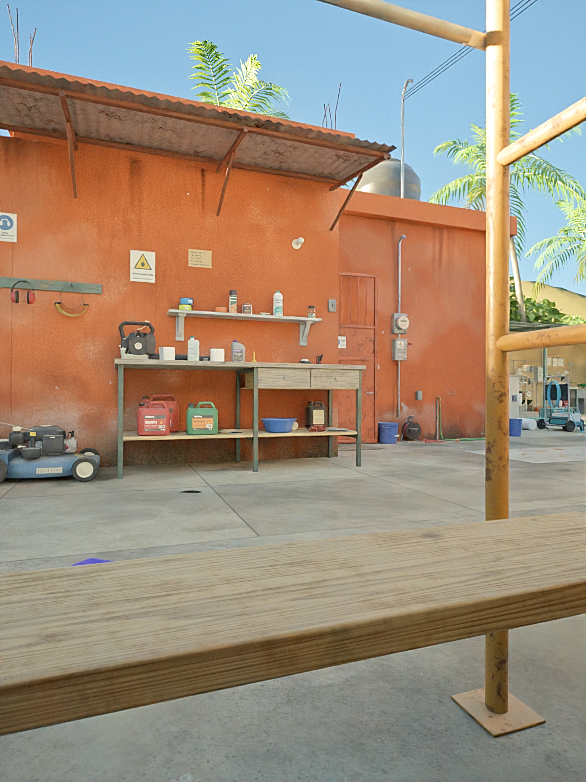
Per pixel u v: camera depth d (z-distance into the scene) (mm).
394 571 554
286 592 494
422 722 896
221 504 2662
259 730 873
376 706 942
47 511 2488
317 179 4503
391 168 7782
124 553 1838
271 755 813
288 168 4392
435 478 3522
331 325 4712
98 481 3338
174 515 2417
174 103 3175
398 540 672
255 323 4453
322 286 4681
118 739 849
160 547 1912
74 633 408
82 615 441
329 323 4705
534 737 858
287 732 868
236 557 599
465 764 795
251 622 429
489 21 930
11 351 3788
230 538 2035
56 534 2083
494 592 496
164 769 782
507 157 896
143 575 538
